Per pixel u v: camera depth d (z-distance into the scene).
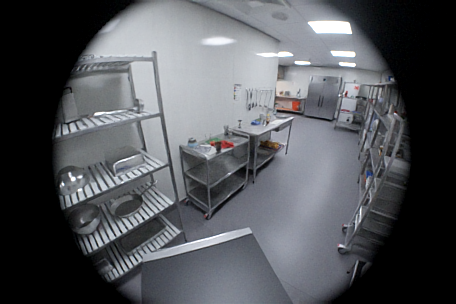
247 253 0.758
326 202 2.235
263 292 0.589
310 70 7.444
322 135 5.115
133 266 1.189
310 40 2.863
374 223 1.304
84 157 1.152
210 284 0.620
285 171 3.043
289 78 8.230
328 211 2.069
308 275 1.324
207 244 0.803
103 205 1.295
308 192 2.459
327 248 1.567
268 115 3.263
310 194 2.413
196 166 2.148
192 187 2.277
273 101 3.609
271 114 3.622
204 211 2.099
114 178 1.010
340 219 1.926
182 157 1.914
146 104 1.461
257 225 1.894
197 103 1.941
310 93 7.083
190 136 1.996
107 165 1.153
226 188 2.253
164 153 1.768
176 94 1.683
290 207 2.167
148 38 1.280
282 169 3.111
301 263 1.440
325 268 1.367
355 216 1.601
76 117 0.886
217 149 1.768
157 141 1.661
